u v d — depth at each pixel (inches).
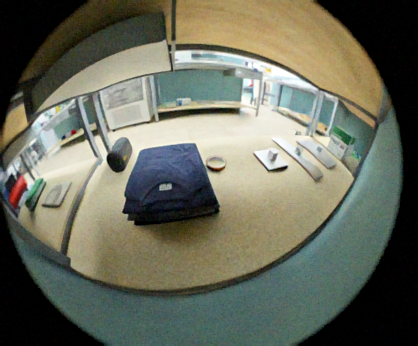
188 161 17.16
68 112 37.51
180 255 9.84
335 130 23.28
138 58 7.00
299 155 22.46
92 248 8.25
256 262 8.68
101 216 12.29
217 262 9.22
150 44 4.63
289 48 8.24
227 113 78.17
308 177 17.76
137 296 6.19
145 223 11.99
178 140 44.43
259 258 8.97
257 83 145.24
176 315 2.88
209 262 9.26
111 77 10.60
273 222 12.11
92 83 8.73
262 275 8.50
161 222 12.52
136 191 12.77
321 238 7.21
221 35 10.34
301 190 15.50
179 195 12.80
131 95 49.50
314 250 5.65
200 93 82.16
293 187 16.22
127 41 3.76
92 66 4.08
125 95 48.31
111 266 7.37
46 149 54.42
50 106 4.77
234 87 82.45
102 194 15.43
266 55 15.64
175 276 7.98
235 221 12.86
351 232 2.11
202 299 5.99
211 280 7.71
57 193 12.57
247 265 8.60
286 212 12.89
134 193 12.48
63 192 13.38
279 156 22.07
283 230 10.99
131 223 12.29
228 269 8.53
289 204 13.81
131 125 66.10
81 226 10.09
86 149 45.58
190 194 12.78
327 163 20.17
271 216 12.82
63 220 9.47
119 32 2.85
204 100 78.96
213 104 70.60
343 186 14.12
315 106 27.56
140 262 8.68
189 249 10.41
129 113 56.34
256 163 21.46
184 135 47.90
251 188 16.75
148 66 11.46
